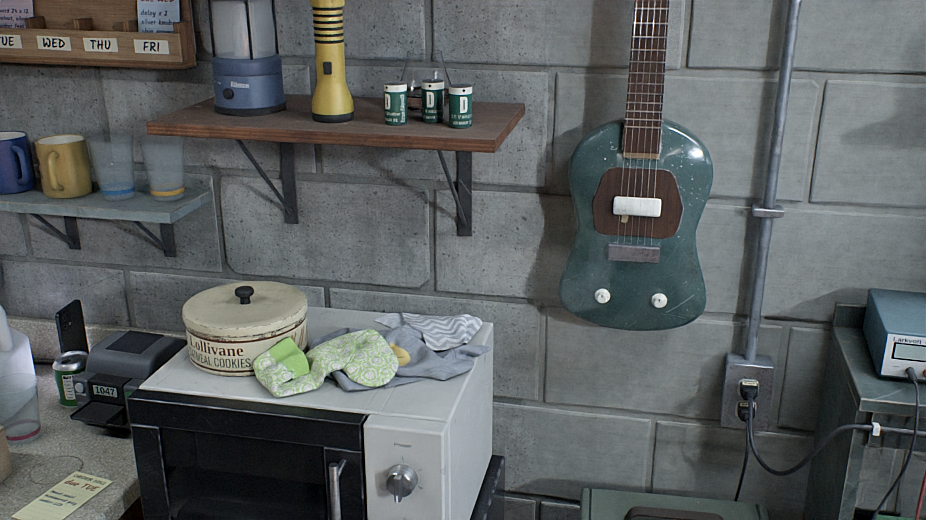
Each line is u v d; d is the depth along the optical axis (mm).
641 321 1471
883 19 1318
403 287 1642
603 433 1652
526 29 1431
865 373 1316
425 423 1209
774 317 1508
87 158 1603
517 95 1470
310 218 1629
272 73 1372
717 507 1529
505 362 1645
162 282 1745
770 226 1426
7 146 1587
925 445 1255
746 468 1613
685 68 1405
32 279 1808
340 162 1579
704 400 1586
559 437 1675
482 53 1459
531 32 1431
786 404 1555
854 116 1371
